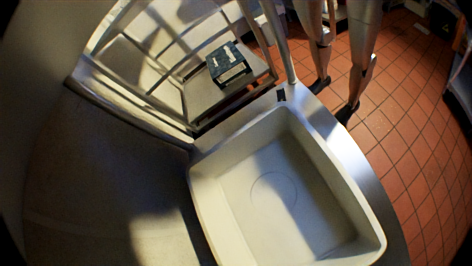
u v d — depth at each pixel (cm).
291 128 43.4
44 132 13.8
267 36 102.5
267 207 38.8
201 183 42.6
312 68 84.9
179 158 68.1
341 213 28.4
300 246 29.2
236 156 45.9
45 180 10.4
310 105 49.8
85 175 23.0
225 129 63.2
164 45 103.4
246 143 42.9
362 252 15.5
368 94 60.4
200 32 107.3
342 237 24.9
